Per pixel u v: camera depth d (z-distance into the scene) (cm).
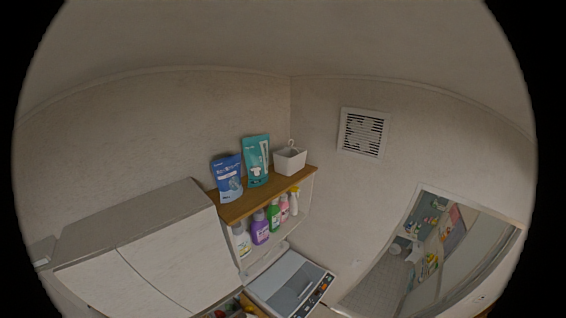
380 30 16.4
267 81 72.8
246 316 61.2
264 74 69.0
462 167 31.5
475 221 40.9
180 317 34.9
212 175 64.5
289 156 92.1
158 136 42.8
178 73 41.1
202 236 39.7
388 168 61.3
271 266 105.3
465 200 30.2
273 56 44.2
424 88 38.0
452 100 29.5
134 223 28.3
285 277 95.3
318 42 29.5
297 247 128.8
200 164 58.7
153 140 41.7
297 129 93.7
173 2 9.4
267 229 78.9
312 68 59.7
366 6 11.1
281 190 66.2
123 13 5.9
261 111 75.9
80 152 20.1
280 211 87.2
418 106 43.3
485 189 19.8
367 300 120.0
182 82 43.5
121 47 13.7
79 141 19.2
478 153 23.2
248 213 53.0
